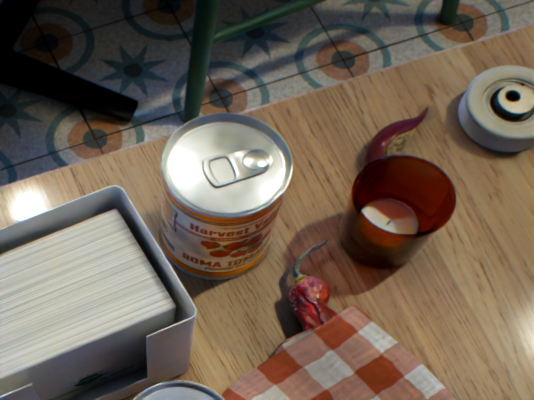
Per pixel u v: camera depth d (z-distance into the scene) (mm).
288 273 672
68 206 554
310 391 641
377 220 660
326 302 649
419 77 709
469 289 668
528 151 694
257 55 1561
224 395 641
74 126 1532
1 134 1529
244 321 664
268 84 1548
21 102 1543
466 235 678
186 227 599
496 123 675
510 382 652
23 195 688
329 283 670
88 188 689
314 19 1578
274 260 674
